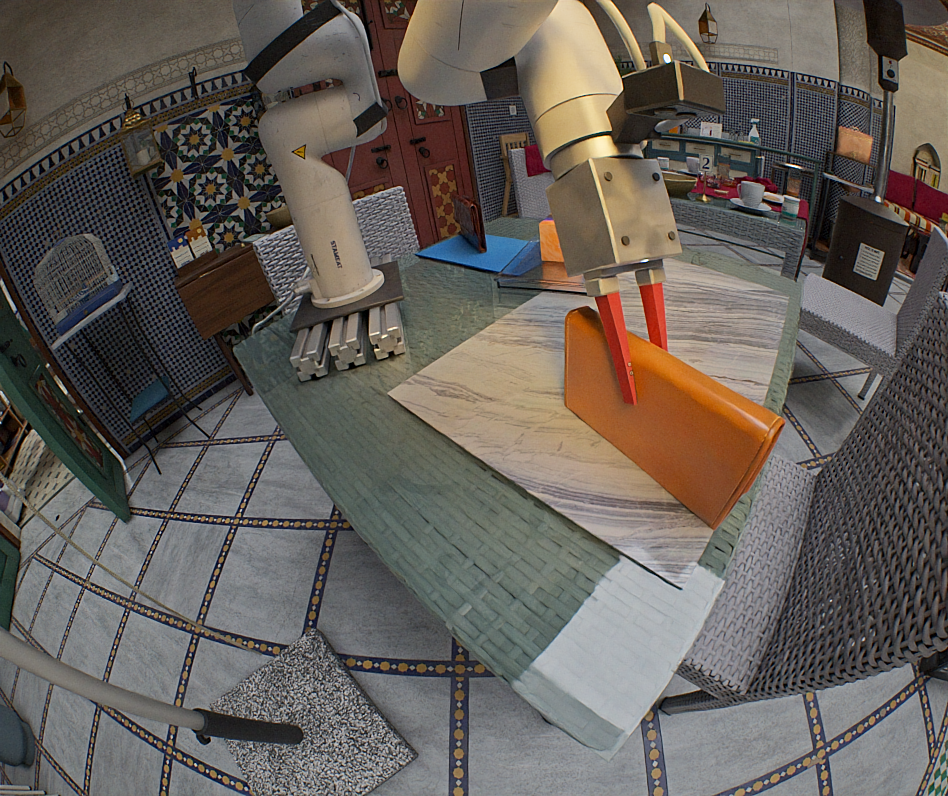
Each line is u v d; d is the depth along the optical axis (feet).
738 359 1.205
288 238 2.594
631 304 1.605
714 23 5.707
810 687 0.690
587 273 0.765
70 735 1.242
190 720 1.119
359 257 1.681
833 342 3.003
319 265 1.610
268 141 1.184
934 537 0.471
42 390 3.009
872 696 1.218
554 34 0.542
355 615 2.948
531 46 0.577
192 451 5.046
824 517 1.354
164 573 3.305
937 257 1.626
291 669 2.403
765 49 5.478
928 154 5.517
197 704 2.126
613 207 0.638
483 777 1.783
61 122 2.177
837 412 3.677
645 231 0.669
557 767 1.776
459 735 2.071
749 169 7.573
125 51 2.339
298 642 2.605
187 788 1.382
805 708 1.504
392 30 5.352
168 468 4.799
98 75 2.238
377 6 4.814
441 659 2.584
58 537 3.680
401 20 5.318
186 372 5.706
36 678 1.602
